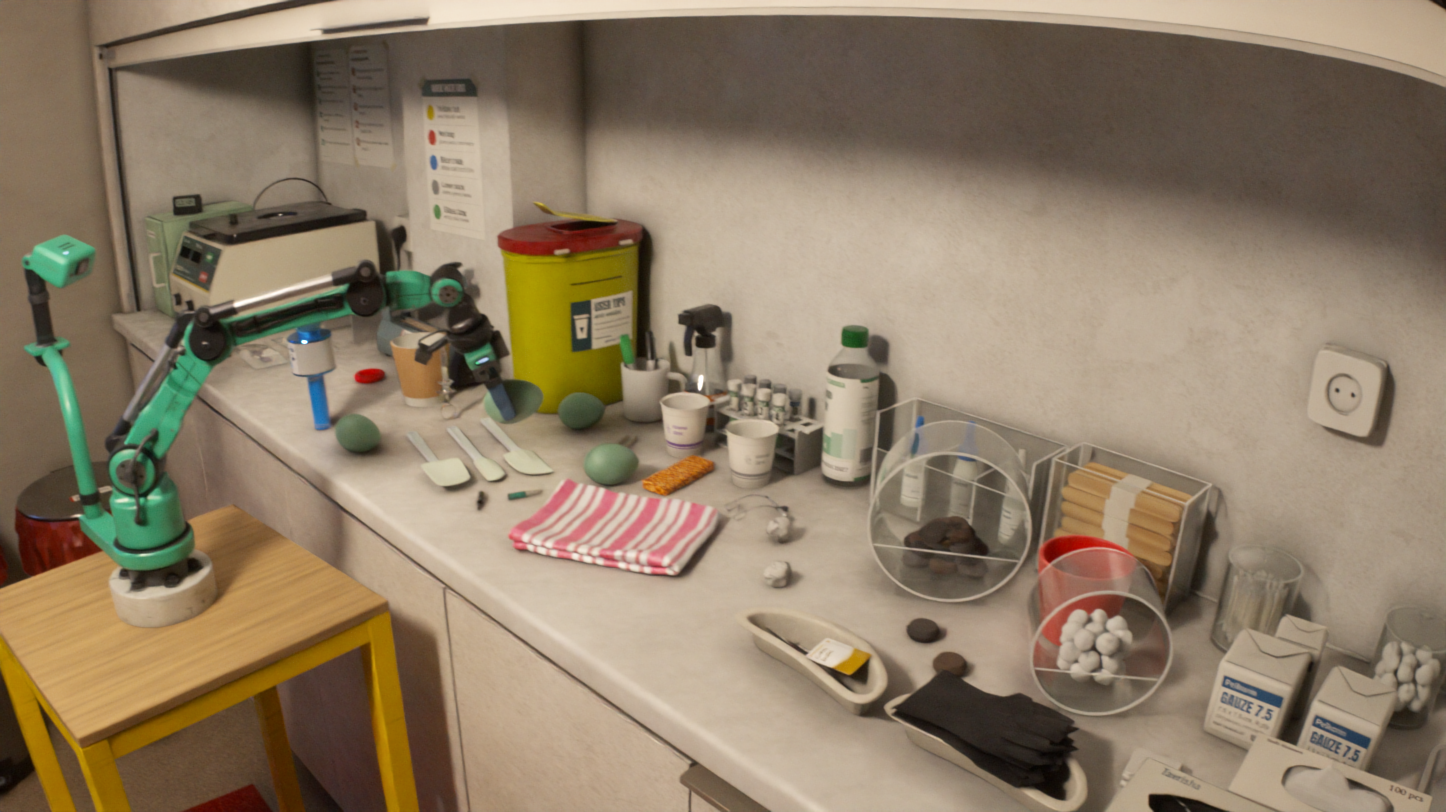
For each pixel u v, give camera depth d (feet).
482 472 5.053
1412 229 2.787
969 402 4.486
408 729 5.446
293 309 4.039
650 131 5.634
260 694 5.700
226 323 4.023
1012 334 4.226
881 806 2.841
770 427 4.904
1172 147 3.450
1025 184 3.988
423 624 4.897
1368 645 3.230
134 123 7.949
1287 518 3.431
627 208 5.954
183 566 4.372
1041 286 4.057
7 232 7.650
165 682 3.880
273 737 5.831
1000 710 2.972
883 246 4.635
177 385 4.147
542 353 5.689
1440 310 2.768
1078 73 3.662
